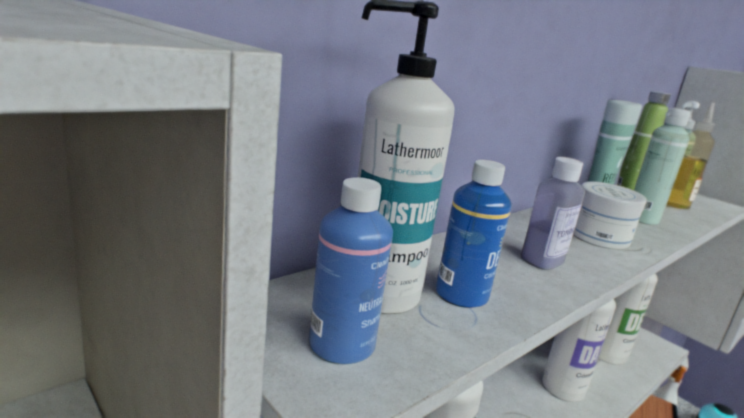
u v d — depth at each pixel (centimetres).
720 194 113.4
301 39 46.3
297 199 52.5
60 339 39.7
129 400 31.5
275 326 45.7
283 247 53.4
